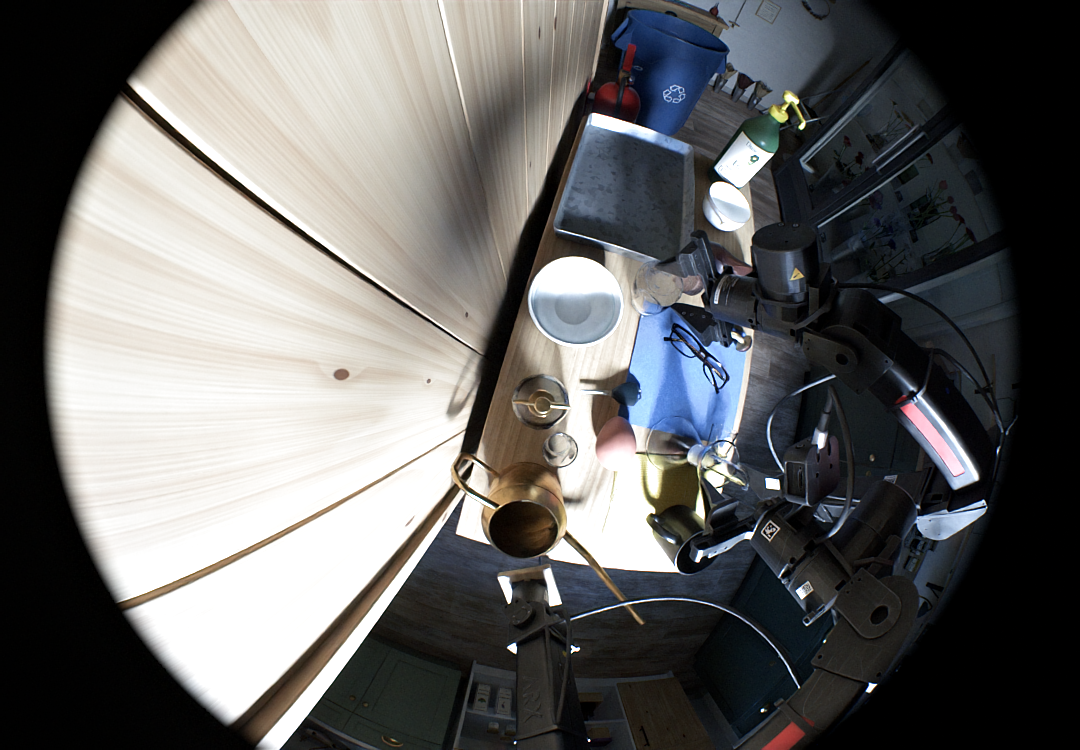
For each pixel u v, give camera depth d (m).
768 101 1.476
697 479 0.398
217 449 0.051
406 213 0.135
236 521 0.055
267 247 0.061
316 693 0.050
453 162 0.160
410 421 0.223
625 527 0.390
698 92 1.077
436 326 0.248
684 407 0.414
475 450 0.650
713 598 1.080
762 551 0.152
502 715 0.661
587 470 0.406
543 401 0.294
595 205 0.464
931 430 0.066
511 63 0.164
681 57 0.823
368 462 0.162
